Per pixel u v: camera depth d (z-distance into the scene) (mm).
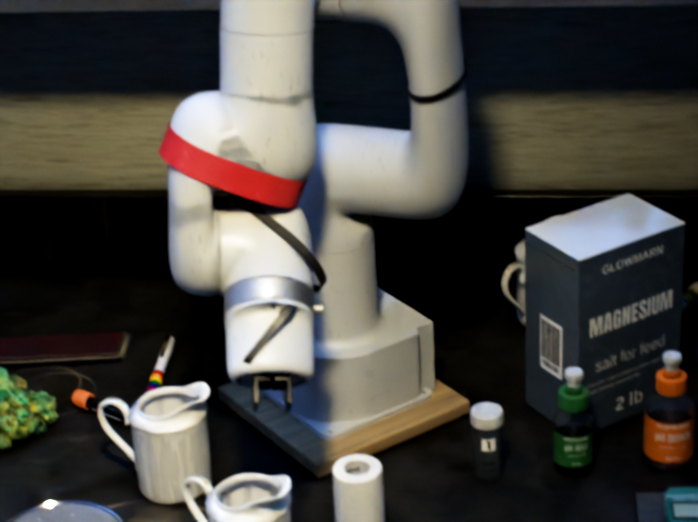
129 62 1984
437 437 1743
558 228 1701
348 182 1637
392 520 1624
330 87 1973
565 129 1967
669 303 1728
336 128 1660
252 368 1484
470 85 1955
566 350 1701
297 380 1512
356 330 1720
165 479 1648
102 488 1692
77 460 1737
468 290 2008
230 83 1485
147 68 1985
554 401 1744
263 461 1720
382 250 2033
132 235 2057
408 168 1611
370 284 1715
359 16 1535
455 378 1840
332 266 1685
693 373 1826
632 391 1745
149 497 1667
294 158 1498
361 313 1716
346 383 1717
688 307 1924
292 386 1519
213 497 1520
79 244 2069
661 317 1729
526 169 1993
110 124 2020
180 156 1491
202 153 1483
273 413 1765
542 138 1974
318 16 1554
